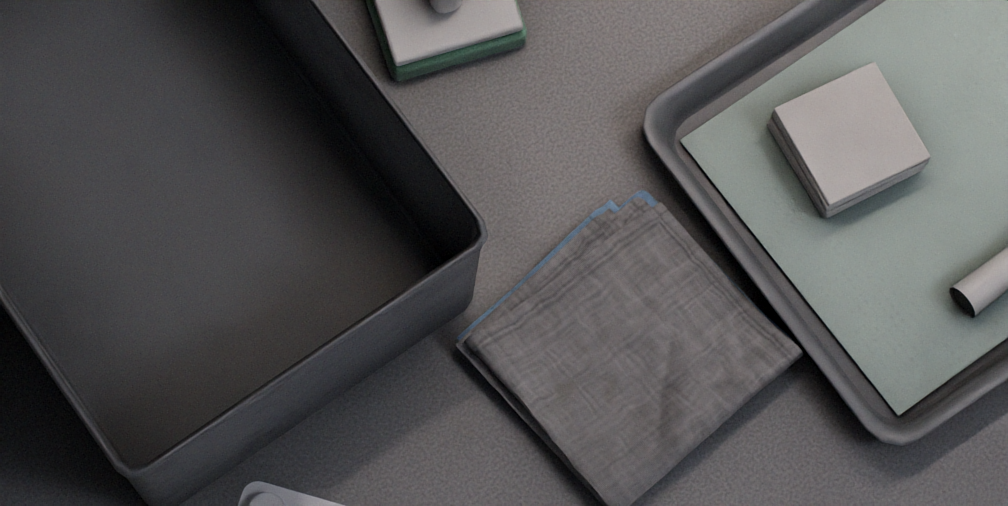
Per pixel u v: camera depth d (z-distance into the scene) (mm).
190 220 1043
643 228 1039
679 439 1004
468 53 1059
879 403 1023
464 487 1012
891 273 1039
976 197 1050
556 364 1019
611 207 1047
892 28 1073
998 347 1031
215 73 1064
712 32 1075
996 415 1024
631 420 1011
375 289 1035
